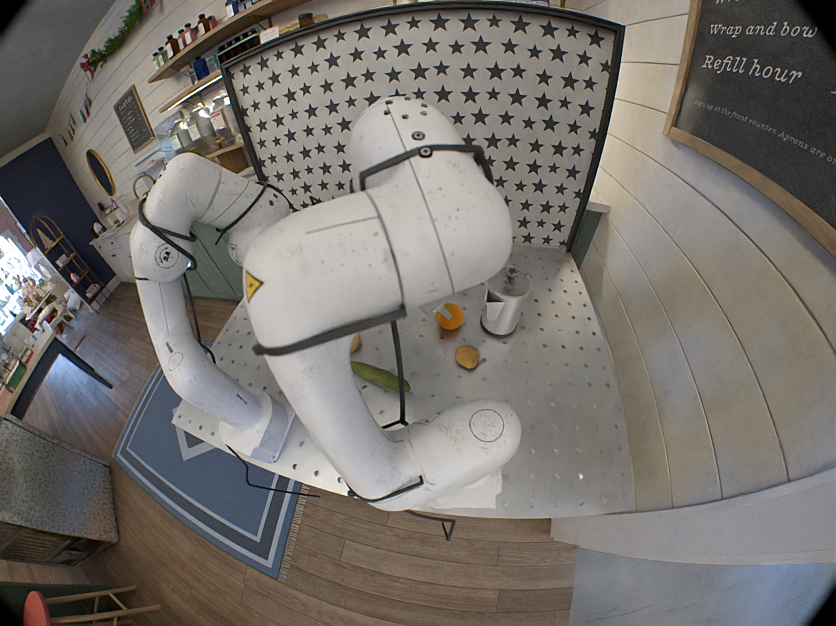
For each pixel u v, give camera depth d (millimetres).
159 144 1308
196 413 520
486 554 786
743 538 114
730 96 155
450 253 130
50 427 1029
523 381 529
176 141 1073
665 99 340
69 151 1146
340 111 589
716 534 166
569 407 476
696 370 349
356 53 455
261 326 118
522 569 718
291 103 569
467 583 713
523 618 570
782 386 141
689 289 388
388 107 139
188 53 694
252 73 483
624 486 348
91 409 1232
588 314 628
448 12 352
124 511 776
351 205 122
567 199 681
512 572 717
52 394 1300
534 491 382
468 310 673
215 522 860
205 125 1041
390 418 505
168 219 202
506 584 686
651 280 533
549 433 448
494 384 533
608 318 764
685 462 318
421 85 514
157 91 943
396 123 135
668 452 378
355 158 167
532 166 633
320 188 801
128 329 1870
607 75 373
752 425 184
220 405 343
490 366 562
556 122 516
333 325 129
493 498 329
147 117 1094
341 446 150
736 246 246
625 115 536
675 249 431
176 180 190
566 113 489
